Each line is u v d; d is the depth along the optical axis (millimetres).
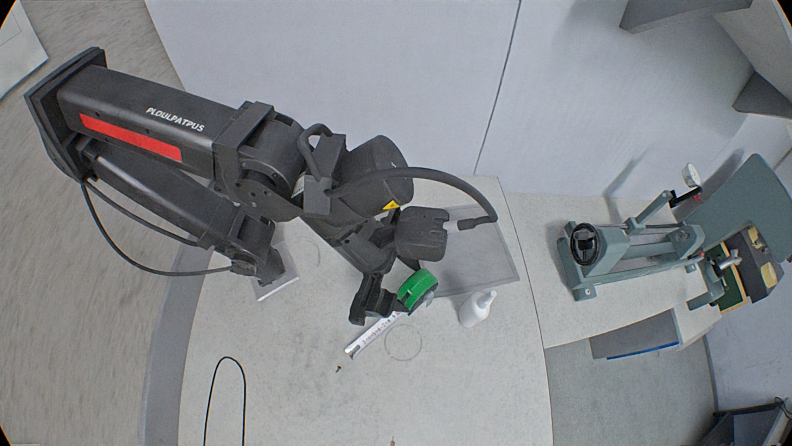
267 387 290
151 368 216
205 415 249
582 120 391
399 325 351
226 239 255
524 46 287
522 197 590
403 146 479
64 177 114
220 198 254
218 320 343
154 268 274
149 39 193
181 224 221
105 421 110
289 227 451
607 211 566
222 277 389
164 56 237
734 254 348
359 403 286
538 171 531
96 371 128
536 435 242
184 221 215
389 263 255
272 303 366
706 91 226
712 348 733
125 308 205
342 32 281
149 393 196
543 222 546
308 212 179
